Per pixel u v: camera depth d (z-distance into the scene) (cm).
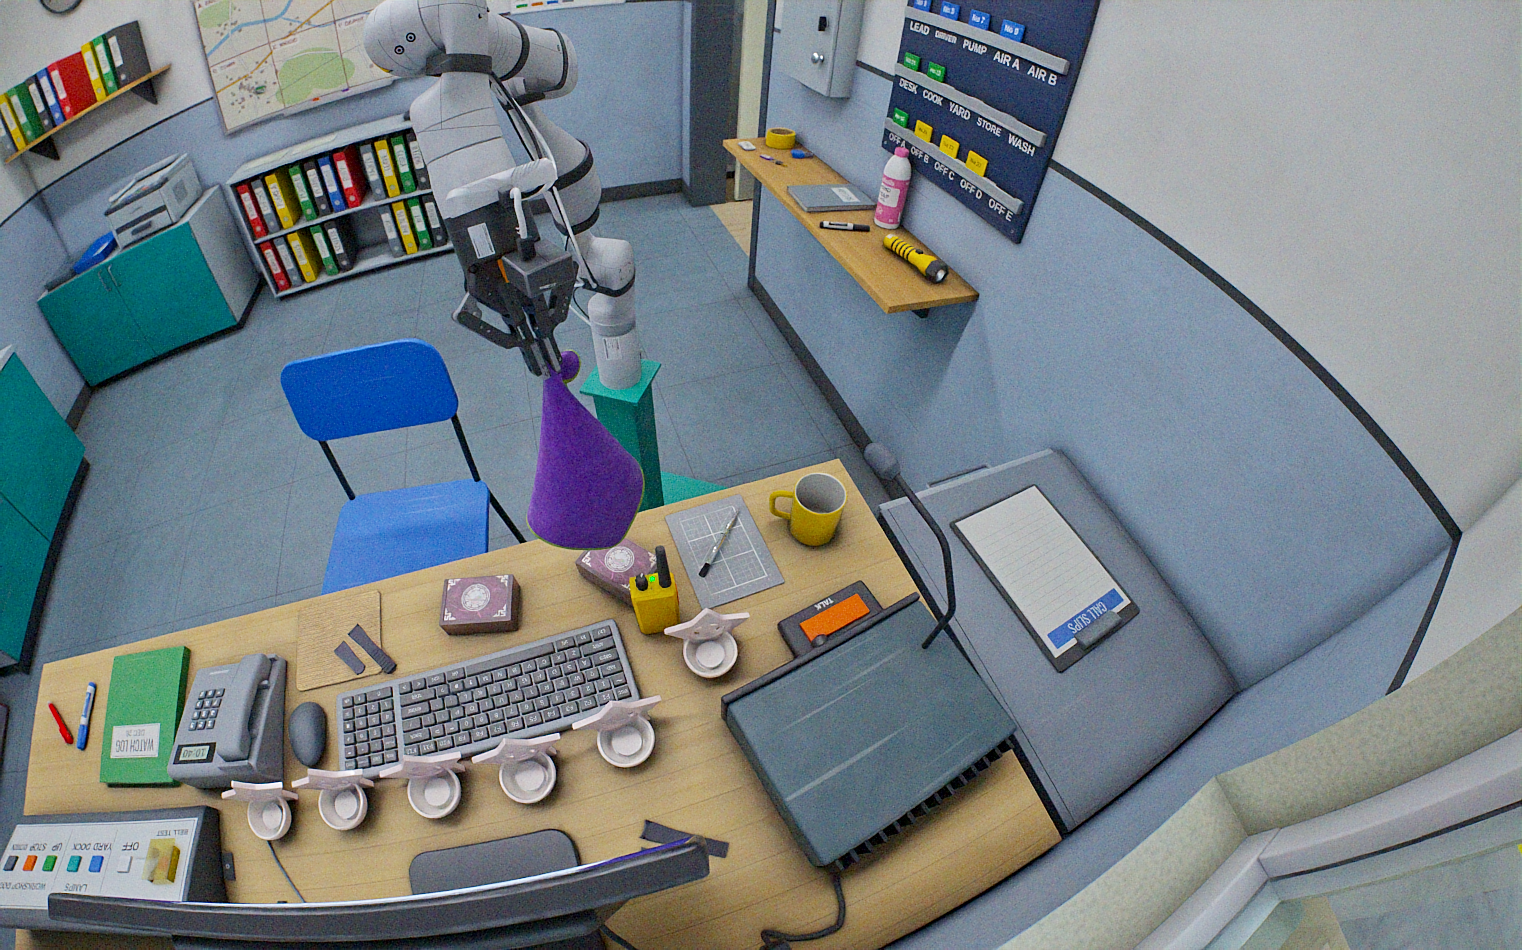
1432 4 23.1
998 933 41.6
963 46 100.4
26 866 24.9
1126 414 94.8
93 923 12.9
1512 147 22.0
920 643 70.6
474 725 64.9
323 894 47.3
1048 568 91.7
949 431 150.7
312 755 57.2
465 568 81.9
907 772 59.6
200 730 52.3
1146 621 86.0
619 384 117.7
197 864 39.9
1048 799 67.3
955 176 117.9
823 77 142.3
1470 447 37.2
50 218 142.4
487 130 38.1
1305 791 36.0
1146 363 87.8
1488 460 34.8
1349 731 32.0
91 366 181.7
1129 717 74.7
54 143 120.8
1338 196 47.7
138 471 165.4
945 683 67.1
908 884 58.1
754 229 242.8
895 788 58.3
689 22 248.7
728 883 57.4
